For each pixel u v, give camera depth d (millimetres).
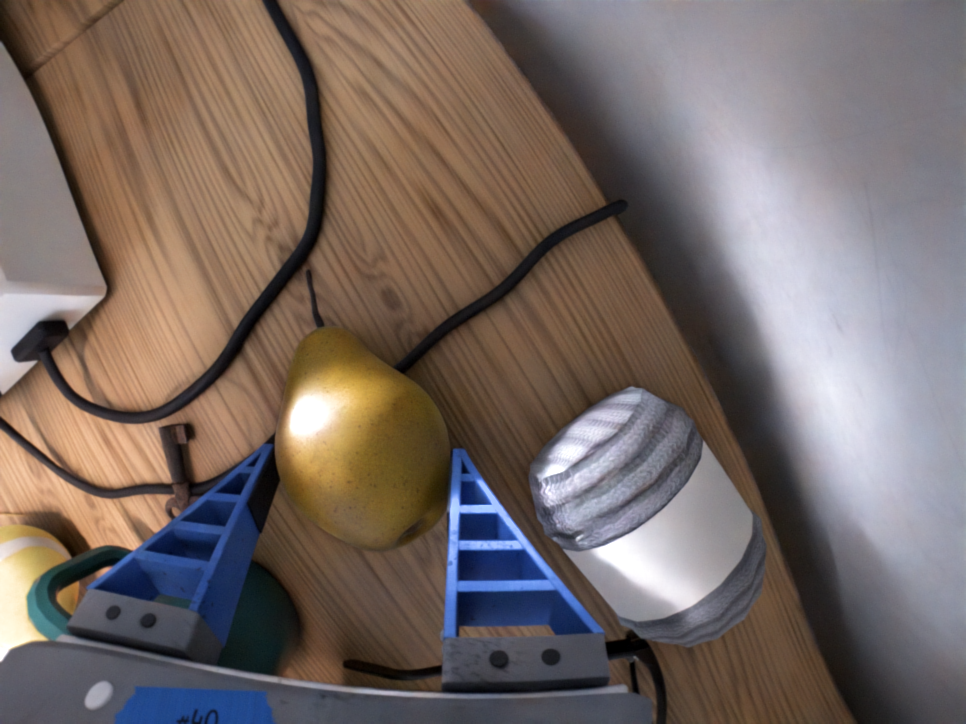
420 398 174
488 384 213
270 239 213
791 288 168
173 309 217
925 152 84
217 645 121
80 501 225
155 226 215
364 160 209
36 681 87
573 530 157
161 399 219
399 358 214
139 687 87
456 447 215
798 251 151
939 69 74
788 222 148
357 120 208
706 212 201
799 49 99
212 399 218
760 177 150
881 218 105
